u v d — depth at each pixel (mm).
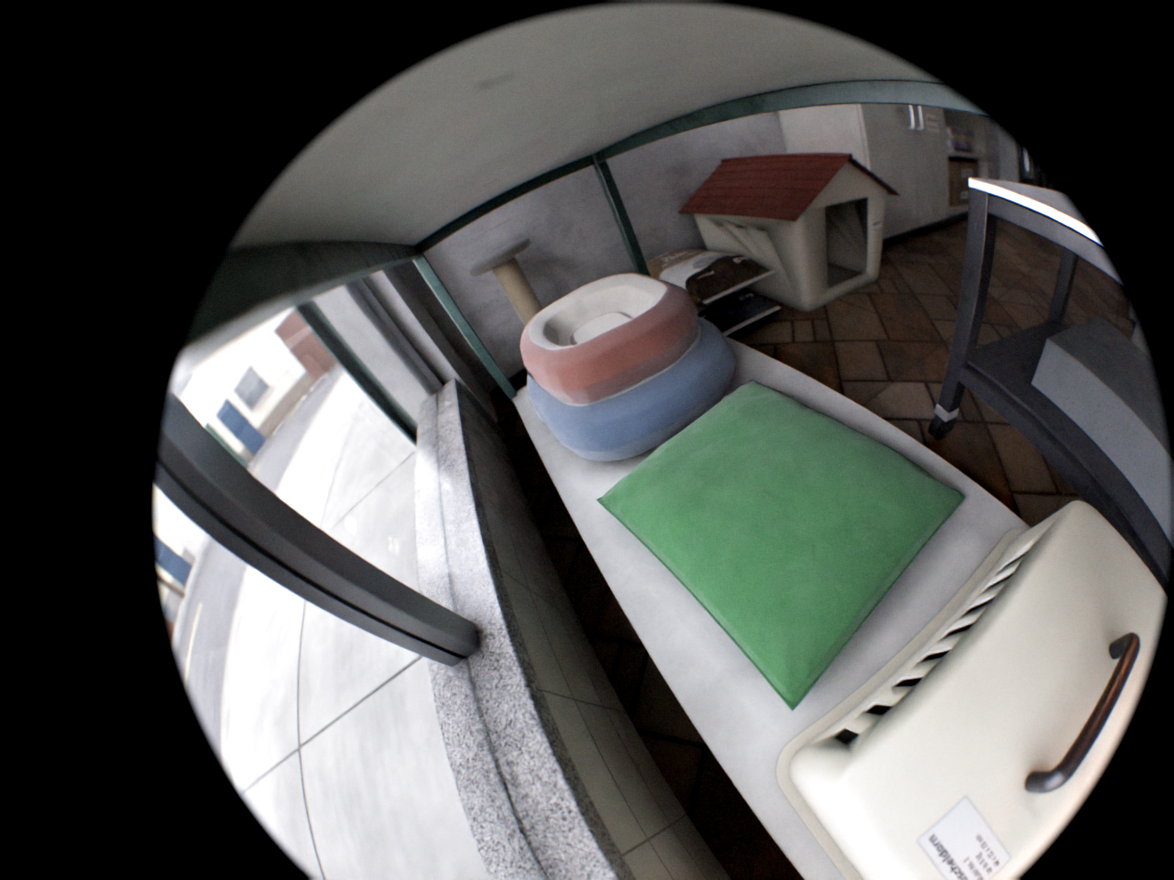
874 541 372
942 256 1162
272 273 67
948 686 214
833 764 235
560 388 580
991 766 164
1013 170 1187
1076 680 161
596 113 202
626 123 320
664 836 340
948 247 1210
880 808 183
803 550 386
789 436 481
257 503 168
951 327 871
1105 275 804
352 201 103
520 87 84
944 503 386
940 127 832
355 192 94
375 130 53
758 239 1018
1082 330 329
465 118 91
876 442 444
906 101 160
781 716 370
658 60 101
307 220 80
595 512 637
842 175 753
